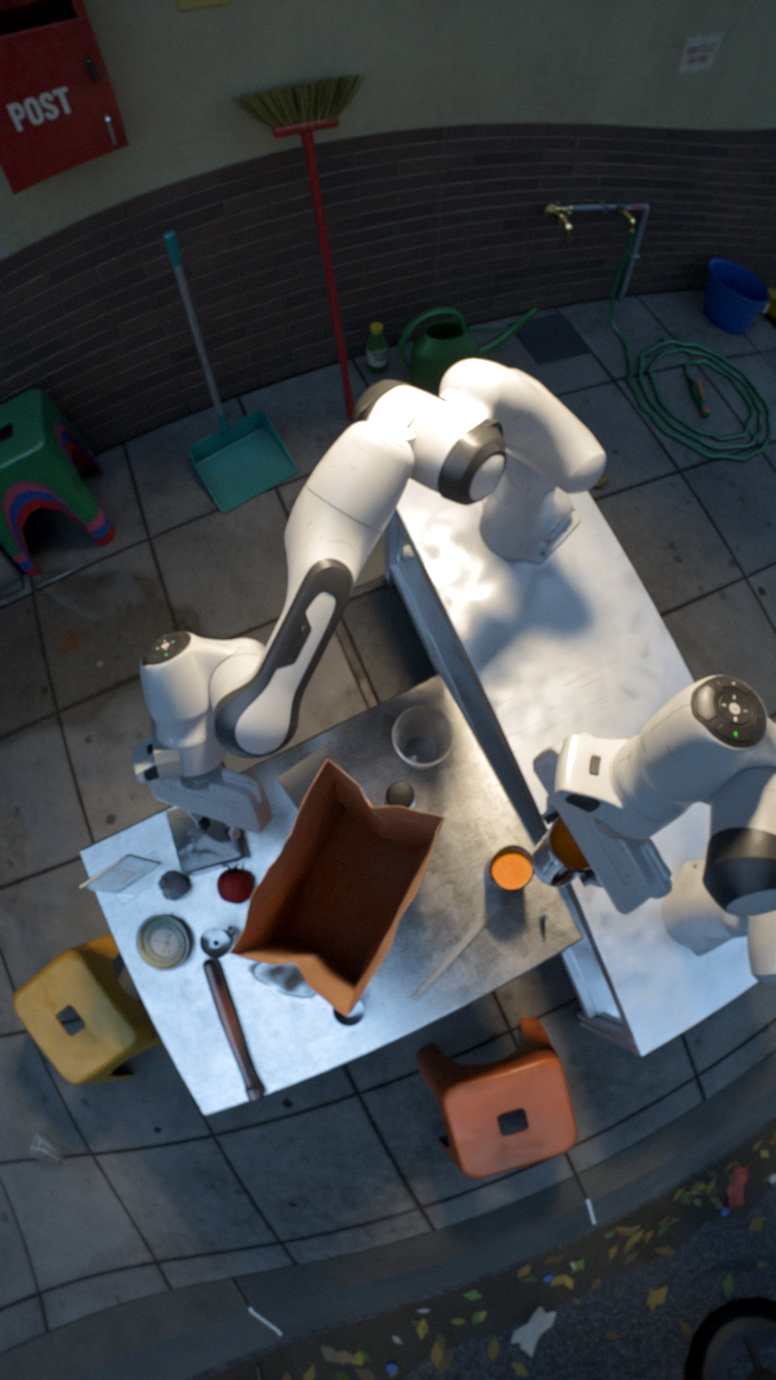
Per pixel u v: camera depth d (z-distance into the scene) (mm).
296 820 805
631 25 1133
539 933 1086
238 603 1883
